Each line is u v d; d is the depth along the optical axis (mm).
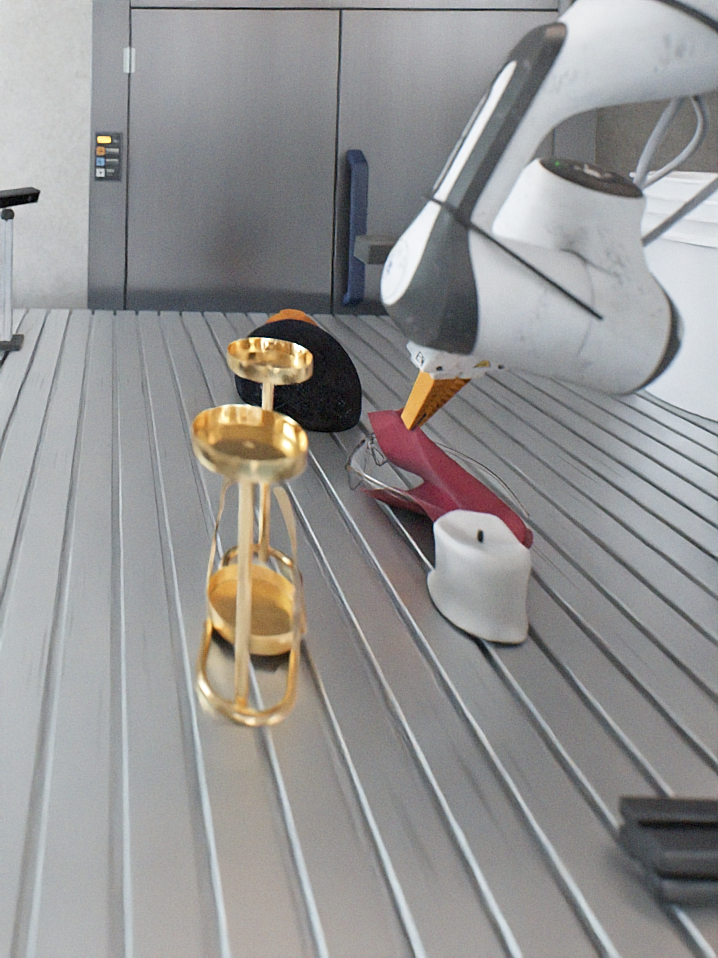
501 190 417
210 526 649
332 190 1450
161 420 859
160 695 443
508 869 342
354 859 345
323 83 1442
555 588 553
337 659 475
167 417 869
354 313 1458
